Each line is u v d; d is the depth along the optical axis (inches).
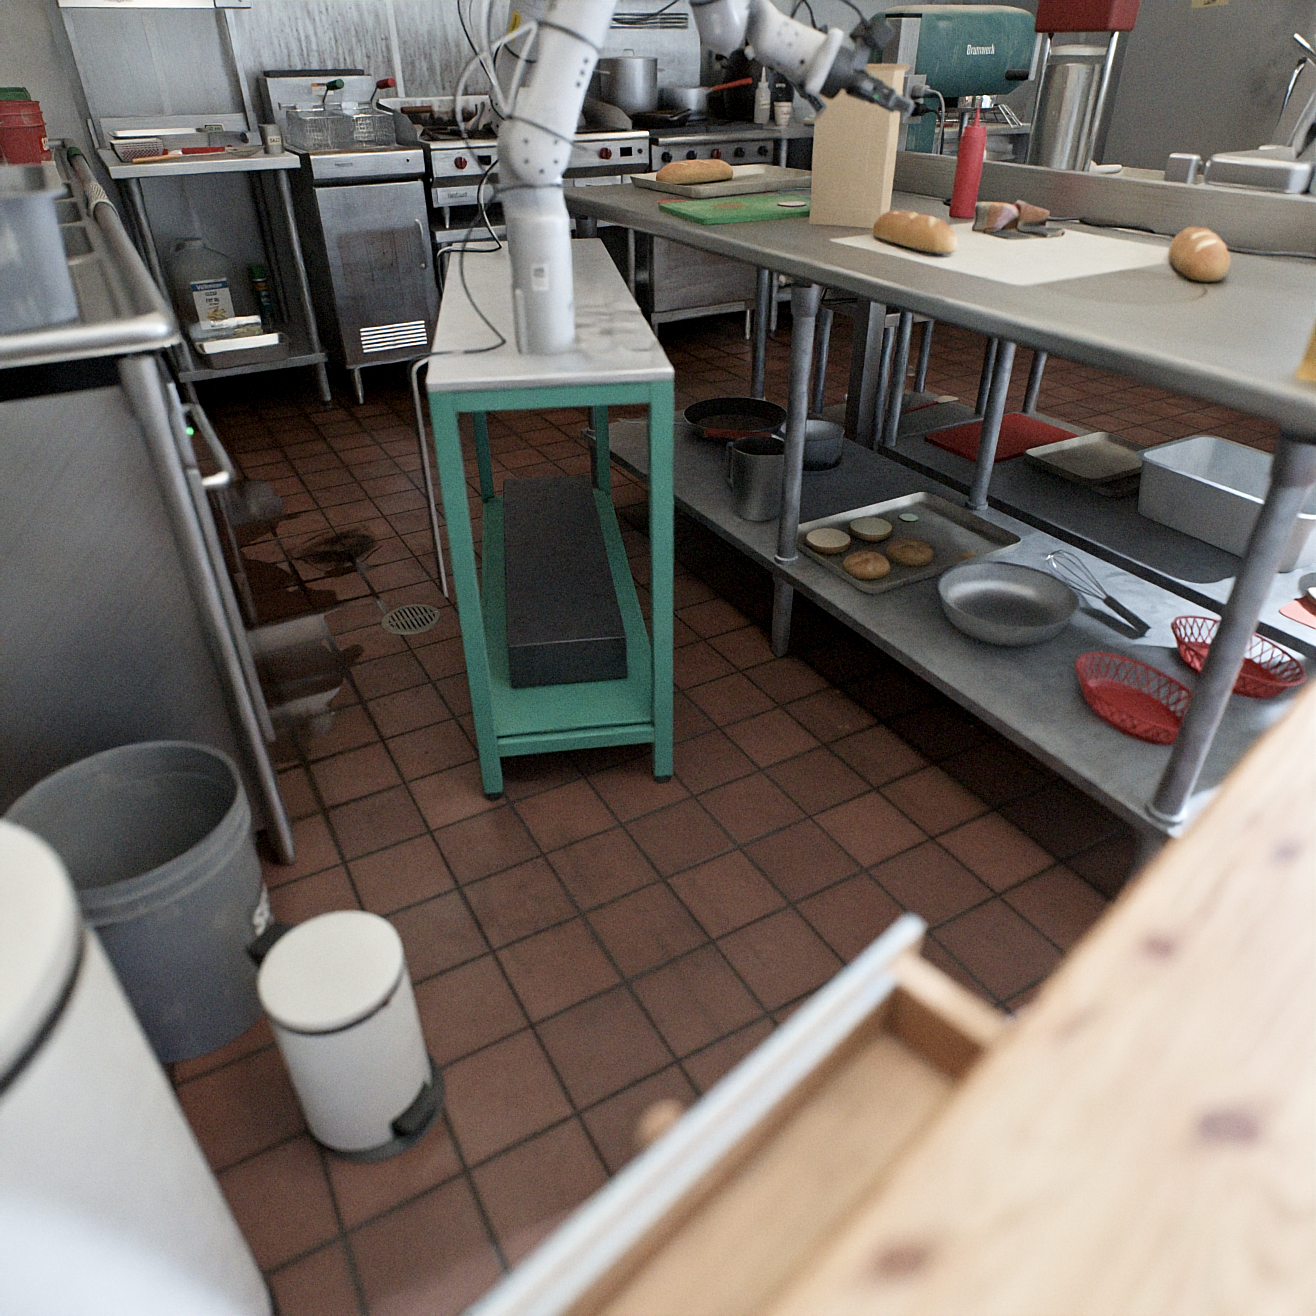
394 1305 43.26
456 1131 50.15
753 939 60.72
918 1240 16.90
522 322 57.97
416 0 152.00
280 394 155.71
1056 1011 20.86
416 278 144.48
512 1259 44.86
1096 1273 16.43
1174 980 21.52
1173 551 87.00
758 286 112.40
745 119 174.63
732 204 84.72
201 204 150.74
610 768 75.09
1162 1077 19.52
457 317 67.07
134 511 52.28
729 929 61.41
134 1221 30.49
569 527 89.39
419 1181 47.96
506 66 76.98
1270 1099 19.10
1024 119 191.76
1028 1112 18.90
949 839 68.17
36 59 133.13
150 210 147.83
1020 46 102.27
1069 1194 17.56
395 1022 46.35
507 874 65.61
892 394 106.79
